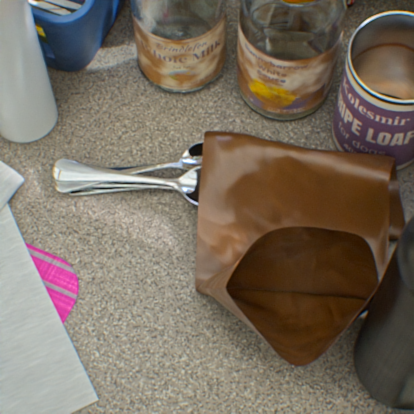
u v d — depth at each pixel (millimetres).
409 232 527
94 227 754
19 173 774
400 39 728
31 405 695
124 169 759
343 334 717
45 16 715
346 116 728
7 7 637
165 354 711
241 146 729
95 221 756
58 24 717
